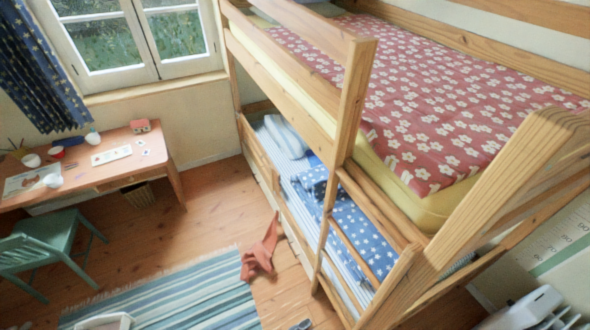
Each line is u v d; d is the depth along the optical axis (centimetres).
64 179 167.9
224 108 242.7
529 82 107.7
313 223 171.4
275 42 116.4
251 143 226.6
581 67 101.1
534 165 38.8
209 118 242.4
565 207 119.3
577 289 124.8
